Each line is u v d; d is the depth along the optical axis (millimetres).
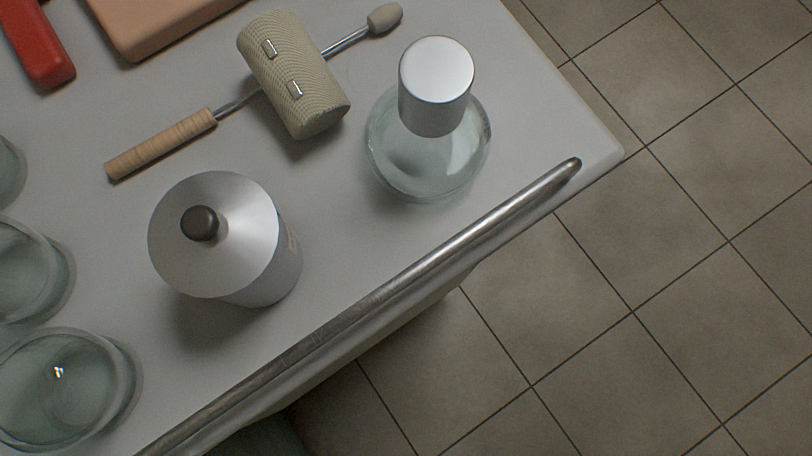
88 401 338
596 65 1405
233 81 391
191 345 346
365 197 369
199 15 387
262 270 269
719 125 1362
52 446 332
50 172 375
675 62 1405
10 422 336
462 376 1221
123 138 380
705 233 1296
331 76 349
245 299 303
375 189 370
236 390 306
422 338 1242
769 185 1323
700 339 1237
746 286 1265
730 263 1278
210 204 272
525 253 1288
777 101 1376
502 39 397
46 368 343
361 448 1187
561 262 1282
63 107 386
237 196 276
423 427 1196
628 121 1367
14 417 337
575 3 1449
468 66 268
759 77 1392
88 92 389
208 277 266
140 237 363
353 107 385
